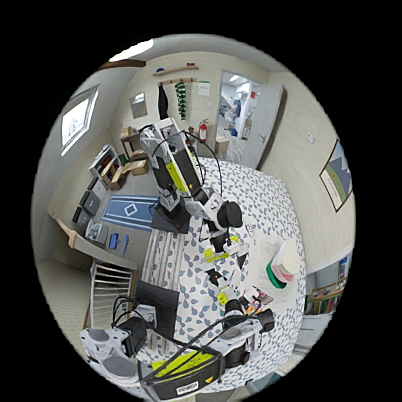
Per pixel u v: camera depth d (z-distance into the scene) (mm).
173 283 429
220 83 823
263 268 475
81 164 1034
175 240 556
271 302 375
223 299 246
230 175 800
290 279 337
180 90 986
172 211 498
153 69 527
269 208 662
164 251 495
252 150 1512
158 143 195
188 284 457
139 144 2078
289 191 824
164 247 504
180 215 558
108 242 1356
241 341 85
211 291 441
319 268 280
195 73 706
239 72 495
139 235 1437
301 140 434
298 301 317
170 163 230
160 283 420
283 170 899
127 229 1475
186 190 273
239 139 3155
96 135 1138
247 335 90
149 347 254
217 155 2400
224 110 4949
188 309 401
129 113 1307
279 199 713
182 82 845
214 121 1544
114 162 2070
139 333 141
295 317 260
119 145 2004
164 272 465
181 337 327
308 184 495
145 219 1551
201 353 75
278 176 1026
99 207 1686
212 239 328
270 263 455
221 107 5335
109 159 1735
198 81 857
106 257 660
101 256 597
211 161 882
